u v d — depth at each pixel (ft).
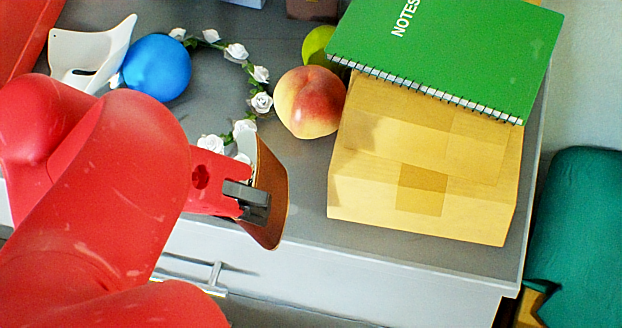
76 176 1.908
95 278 1.722
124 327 1.417
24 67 3.844
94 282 1.703
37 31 3.893
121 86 3.838
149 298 1.455
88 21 4.099
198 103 3.850
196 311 1.463
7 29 4.072
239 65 3.952
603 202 4.708
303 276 3.771
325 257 3.523
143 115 2.129
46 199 1.882
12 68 3.953
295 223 3.548
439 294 3.628
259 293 3.985
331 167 3.343
